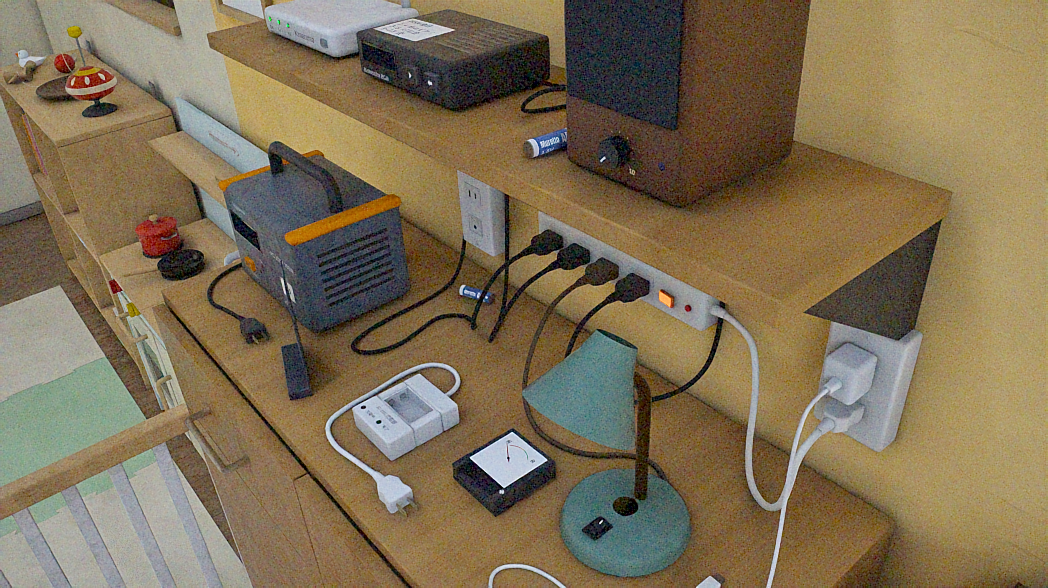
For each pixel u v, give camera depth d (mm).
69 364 2551
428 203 1254
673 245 528
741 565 723
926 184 584
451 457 857
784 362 805
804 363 785
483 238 1107
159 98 2252
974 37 549
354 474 843
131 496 1380
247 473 1071
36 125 2344
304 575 1036
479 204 1081
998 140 563
